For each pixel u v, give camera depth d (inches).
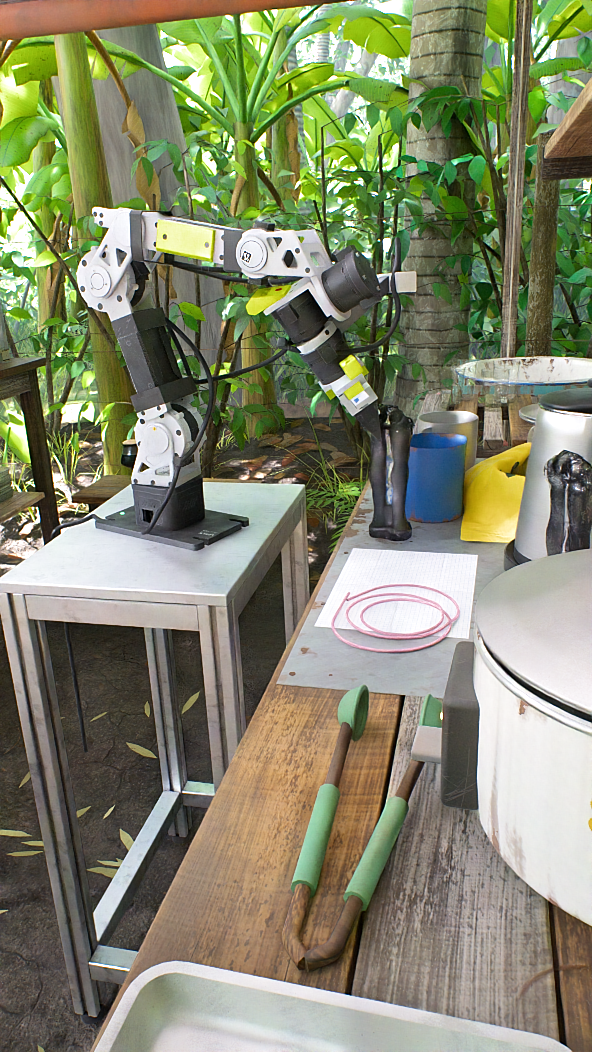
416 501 46.42
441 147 129.41
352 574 40.07
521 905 20.19
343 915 19.48
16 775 76.95
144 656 98.03
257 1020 17.06
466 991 17.98
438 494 45.87
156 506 46.10
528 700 18.00
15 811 72.02
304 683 30.56
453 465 45.48
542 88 116.58
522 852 19.45
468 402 73.15
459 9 122.72
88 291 43.66
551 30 186.82
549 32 187.04
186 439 44.62
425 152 130.69
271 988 17.01
